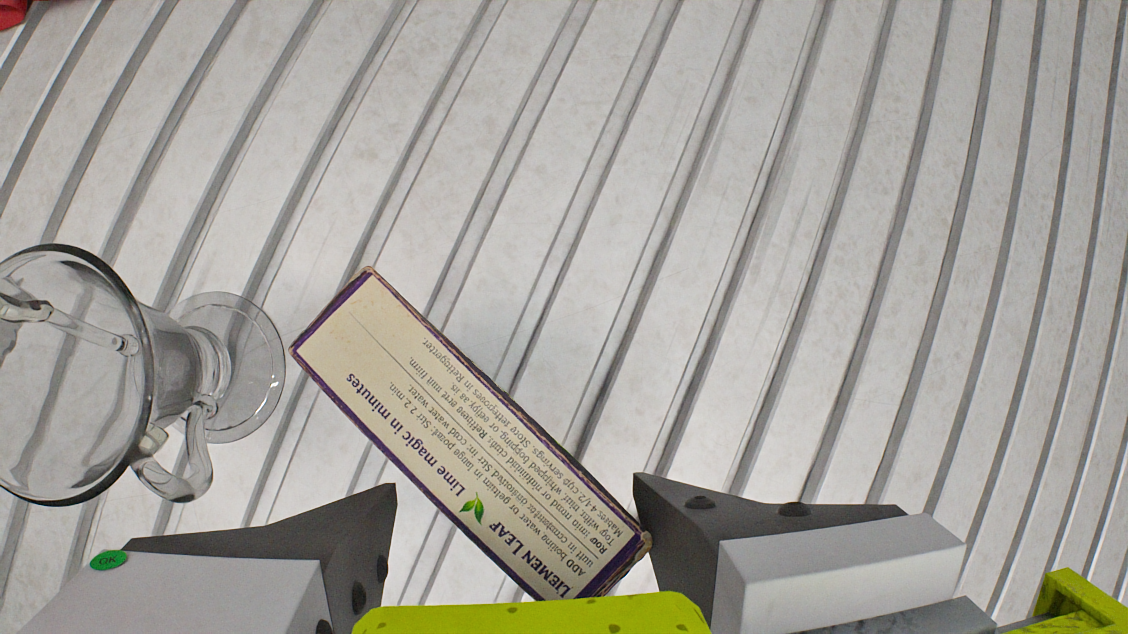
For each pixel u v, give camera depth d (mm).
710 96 281
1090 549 292
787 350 274
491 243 253
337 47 249
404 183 262
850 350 270
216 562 79
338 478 240
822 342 268
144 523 228
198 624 65
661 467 262
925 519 87
